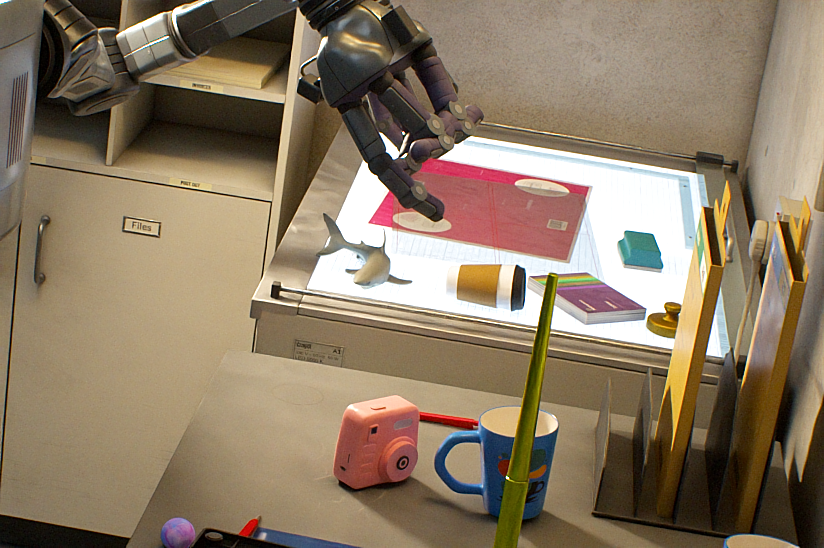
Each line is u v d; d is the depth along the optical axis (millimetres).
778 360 2265
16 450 3796
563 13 3742
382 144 1805
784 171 3203
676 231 3309
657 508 2372
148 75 2886
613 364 2727
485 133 3723
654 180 3579
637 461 2426
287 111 3498
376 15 1789
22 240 3648
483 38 3778
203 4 2826
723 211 2345
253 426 2467
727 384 2435
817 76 2996
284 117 3502
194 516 2222
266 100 3496
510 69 3792
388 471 2338
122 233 3617
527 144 3690
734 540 2092
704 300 2261
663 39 3733
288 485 2326
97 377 3722
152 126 3849
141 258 3629
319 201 3208
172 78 3505
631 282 3035
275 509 2264
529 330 2746
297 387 2598
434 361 2760
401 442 2341
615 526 2333
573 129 3815
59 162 3586
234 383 2584
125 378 3715
